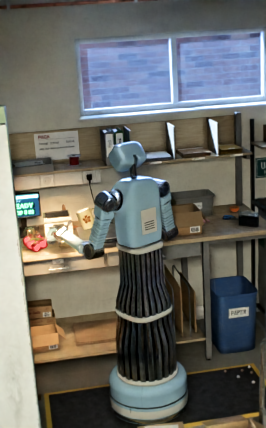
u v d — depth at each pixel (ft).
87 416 13.270
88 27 14.793
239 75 26.588
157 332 12.546
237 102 16.229
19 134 15.043
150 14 14.957
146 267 12.356
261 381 10.289
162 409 12.688
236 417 10.464
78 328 15.672
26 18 14.510
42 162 14.773
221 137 15.914
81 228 14.749
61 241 13.860
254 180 16.348
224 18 15.276
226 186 16.403
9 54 14.650
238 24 15.371
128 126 15.439
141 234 12.088
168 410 12.744
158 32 15.096
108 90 25.821
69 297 16.458
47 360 14.458
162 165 15.964
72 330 15.752
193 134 15.770
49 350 14.820
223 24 15.310
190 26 15.188
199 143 15.857
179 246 14.232
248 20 15.387
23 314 6.018
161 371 12.704
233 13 15.282
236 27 15.382
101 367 15.135
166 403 12.688
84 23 14.755
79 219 14.513
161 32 15.108
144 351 12.588
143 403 12.611
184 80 26.246
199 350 15.636
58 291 16.363
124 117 15.419
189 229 14.305
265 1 15.338
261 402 10.392
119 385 12.842
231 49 26.245
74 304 16.532
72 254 13.746
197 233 14.360
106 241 13.885
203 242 14.342
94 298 16.584
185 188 16.226
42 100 15.046
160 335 12.605
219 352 15.489
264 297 16.585
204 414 13.100
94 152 15.463
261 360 10.191
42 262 13.781
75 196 15.788
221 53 26.218
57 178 14.742
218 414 13.073
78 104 15.214
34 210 15.062
